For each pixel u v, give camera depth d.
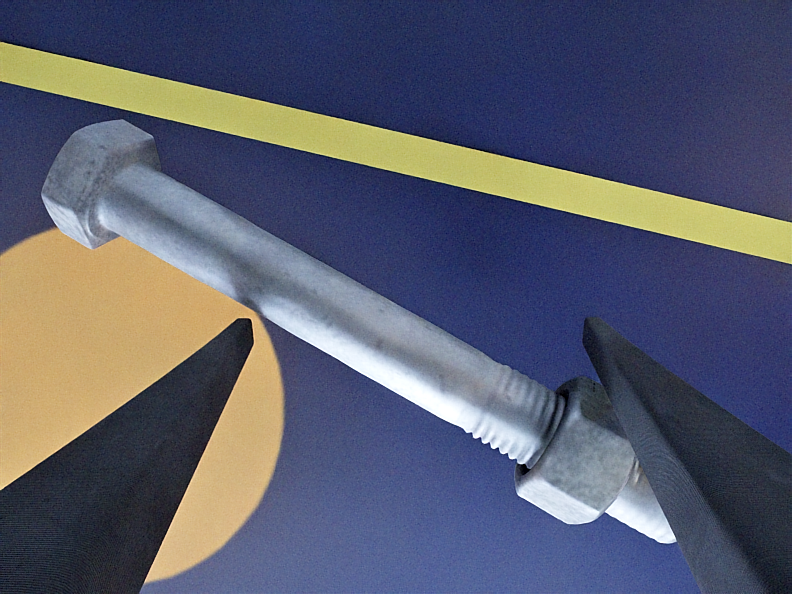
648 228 0.237
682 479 0.102
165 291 0.246
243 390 0.246
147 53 0.244
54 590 0.078
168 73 0.244
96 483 0.097
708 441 0.106
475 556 0.243
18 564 0.081
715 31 0.234
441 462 0.243
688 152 0.236
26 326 0.249
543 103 0.237
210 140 0.244
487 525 0.243
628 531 0.240
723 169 0.235
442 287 0.241
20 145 0.247
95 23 0.244
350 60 0.240
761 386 0.237
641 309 0.238
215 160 0.244
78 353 0.248
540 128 0.238
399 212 0.241
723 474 0.097
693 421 0.112
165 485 0.108
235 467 0.247
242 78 0.242
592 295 0.239
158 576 0.249
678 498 0.104
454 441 0.242
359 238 0.242
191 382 0.130
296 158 0.242
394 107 0.240
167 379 0.131
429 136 0.240
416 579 0.244
